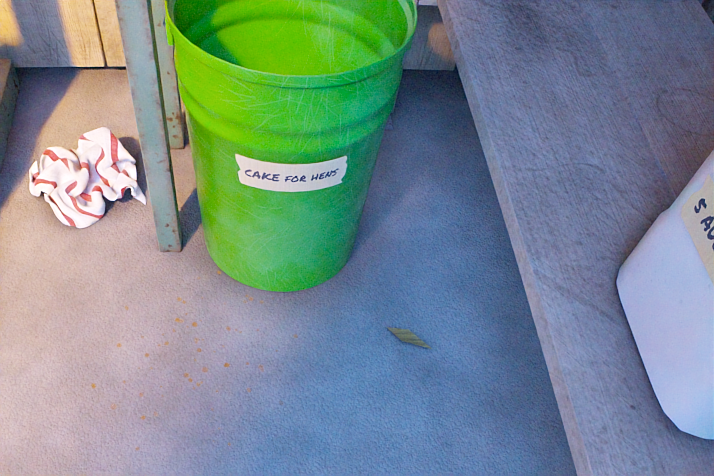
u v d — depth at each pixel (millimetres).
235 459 729
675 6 799
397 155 971
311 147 620
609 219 611
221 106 597
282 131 599
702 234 451
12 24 927
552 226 602
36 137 944
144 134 688
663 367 500
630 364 535
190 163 937
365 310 834
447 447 752
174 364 780
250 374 780
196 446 733
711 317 448
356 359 799
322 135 612
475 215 924
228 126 615
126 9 566
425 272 869
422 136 995
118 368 773
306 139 612
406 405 774
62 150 878
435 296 852
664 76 725
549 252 586
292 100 570
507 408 781
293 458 734
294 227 726
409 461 741
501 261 887
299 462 732
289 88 559
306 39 736
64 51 972
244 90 569
